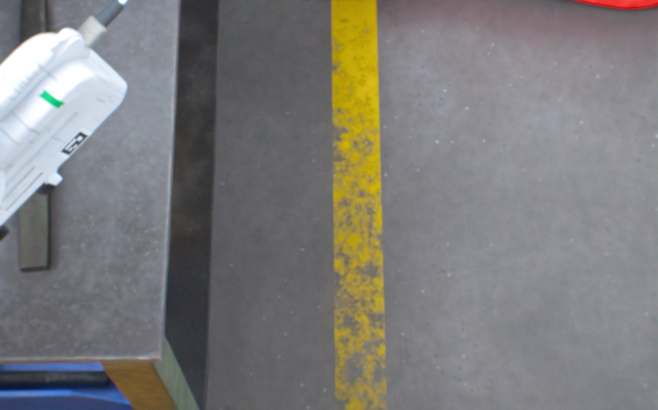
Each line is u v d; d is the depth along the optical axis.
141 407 0.979
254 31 1.801
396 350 1.607
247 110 1.747
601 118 1.756
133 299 0.737
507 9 1.827
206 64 1.550
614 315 1.636
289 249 1.662
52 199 0.763
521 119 1.752
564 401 1.586
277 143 1.727
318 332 1.615
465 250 1.668
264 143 1.726
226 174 1.705
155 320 0.732
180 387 1.010
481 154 1.728
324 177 1.707
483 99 1.764
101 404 1.264
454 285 1.647
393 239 1.672
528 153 1.731
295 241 1.667
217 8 1.584
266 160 1.716
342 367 1.596
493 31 1.811
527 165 1.723
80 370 1.381
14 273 0.742
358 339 1.612
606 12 1.828
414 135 1.738
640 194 1.709
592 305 1.640
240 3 1.820
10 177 0.582
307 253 1.660
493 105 1.761
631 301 1.644
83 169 0.772
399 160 1.721
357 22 1.811
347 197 1.696
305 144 1.727
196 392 1.377
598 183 1.714
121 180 0.769
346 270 1.651
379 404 1.578
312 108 1.751
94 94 0.577
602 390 1.594
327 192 1.698
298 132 1.735
